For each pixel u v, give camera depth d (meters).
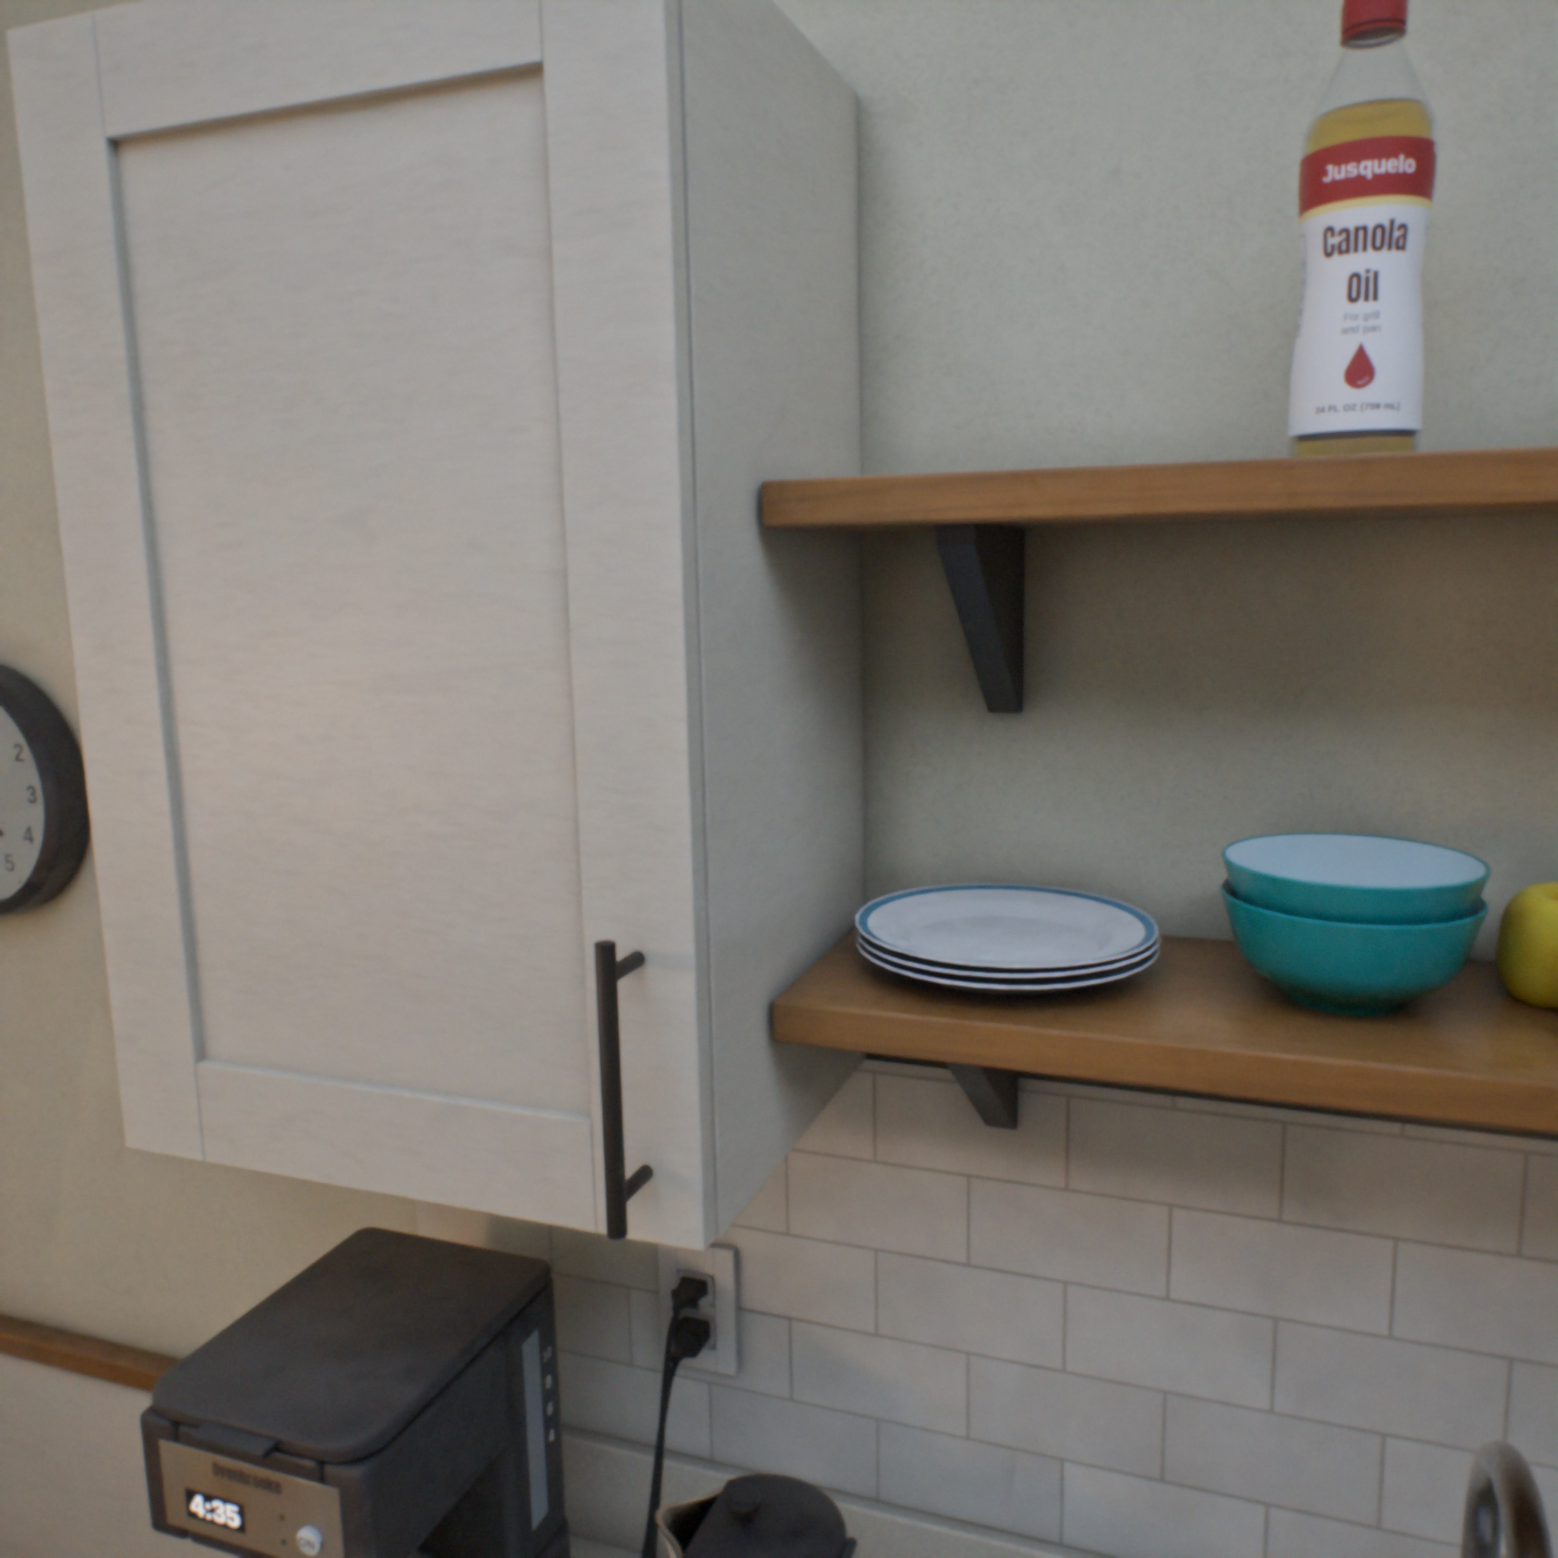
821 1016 0.812
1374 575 0.864
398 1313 0.984
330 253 0.743
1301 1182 0.935
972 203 0.917
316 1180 0.847
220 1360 0.930
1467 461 0.641
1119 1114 0.974
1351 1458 0.954
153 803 0.845
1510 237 0.808
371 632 0.774
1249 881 0.774
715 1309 1.116
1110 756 0.943
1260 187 0.852
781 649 0.828
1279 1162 0.938
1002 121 0.901
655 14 0.647
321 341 0.754
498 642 0.745
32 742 1.260
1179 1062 0.738
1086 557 0.927
